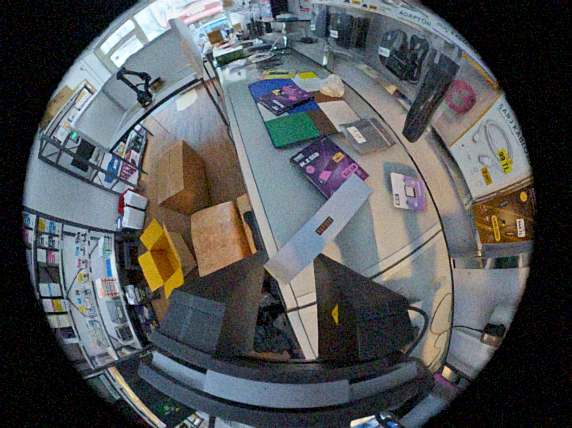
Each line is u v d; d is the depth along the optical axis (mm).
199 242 903
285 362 52
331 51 275
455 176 147
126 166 1372
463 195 137
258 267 98
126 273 1228
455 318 140
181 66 1061
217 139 1555
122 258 1098
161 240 1155
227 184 1389
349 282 61
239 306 56
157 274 1010
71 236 491
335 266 86
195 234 917
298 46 419
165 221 1393
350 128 259
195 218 948
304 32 299
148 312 1070
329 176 236
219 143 1534
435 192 228
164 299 1191
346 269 80
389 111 267
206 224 900
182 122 1780
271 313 842
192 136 1643
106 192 1172
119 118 1005
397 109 238
